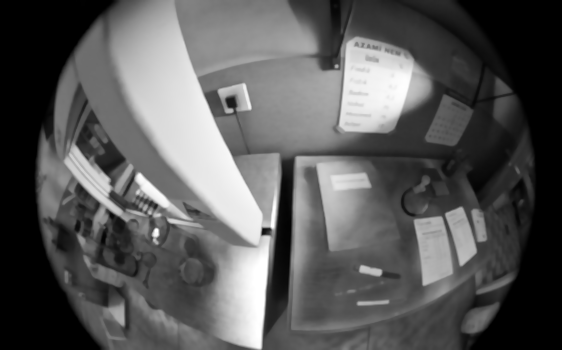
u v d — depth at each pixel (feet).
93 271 1.316
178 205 0.523
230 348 1.870
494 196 1.025
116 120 0.187
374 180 1.419
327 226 1.200
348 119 1.396
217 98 1.271
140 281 0.828
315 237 1.231
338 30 0.712
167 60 0.231
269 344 1.997
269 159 1.634
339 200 1.335
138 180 0.987
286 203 2.339
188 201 0.479
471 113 0.807
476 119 0.818
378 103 1.191
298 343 1.982
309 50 0.900
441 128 1.192
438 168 1.479
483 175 1.608
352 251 1.108
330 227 1.191
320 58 0.947
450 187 1.263
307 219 1.342
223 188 0.608
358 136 1.558
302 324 0.792
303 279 1.024
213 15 0.598
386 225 1.117
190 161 0.401
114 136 0.224
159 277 0.892
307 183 1.587
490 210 2.301
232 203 0.687
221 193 0.589
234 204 0.708
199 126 0.433
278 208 1.593
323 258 1.111
